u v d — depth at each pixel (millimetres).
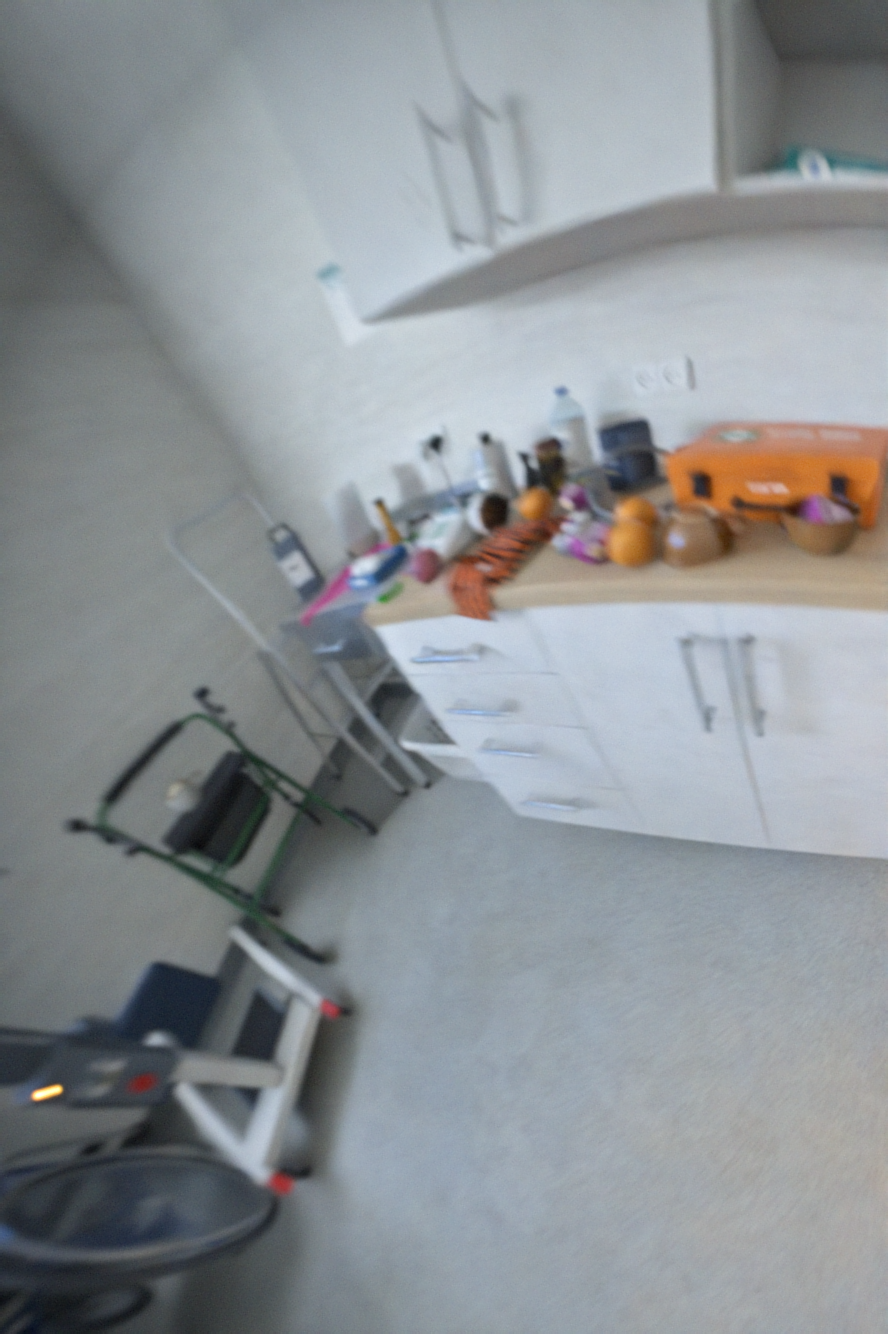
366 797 1242
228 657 636
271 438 480
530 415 755
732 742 844
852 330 678
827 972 1103
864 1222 725
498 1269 464
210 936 544
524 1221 577
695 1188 740
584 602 576
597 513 679
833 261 550
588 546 530
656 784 980
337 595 610
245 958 671
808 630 631
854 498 621
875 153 341
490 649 658
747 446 596
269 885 851
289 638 733
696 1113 856
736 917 1174
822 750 848
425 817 1237
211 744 600
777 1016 1025
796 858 1295
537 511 686
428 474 805
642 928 1126
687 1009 1011
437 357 540
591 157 202
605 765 933
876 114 275
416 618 570
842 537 561
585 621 618
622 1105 838
